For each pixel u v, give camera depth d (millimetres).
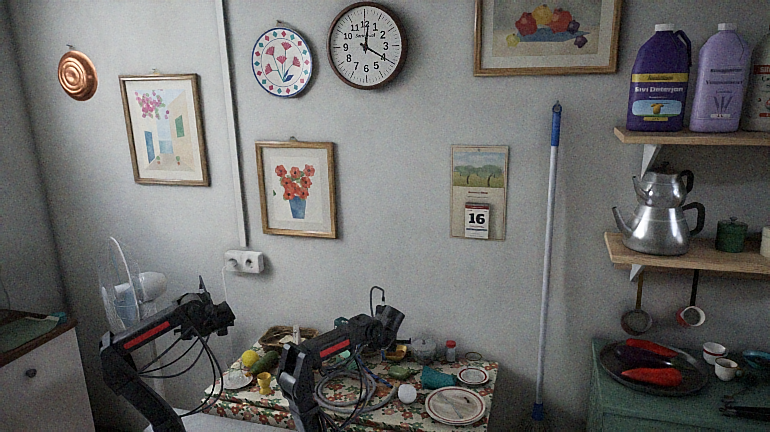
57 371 2055
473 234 1839
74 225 2381
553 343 1882
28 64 2216
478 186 1805
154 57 2036
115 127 2175
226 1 1891
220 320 1512
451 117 1773
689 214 1643
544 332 1813
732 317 1687
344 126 1890
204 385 2414
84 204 2332
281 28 1842
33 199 2330
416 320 2014
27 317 2123
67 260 2451
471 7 1664
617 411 1455
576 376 1890
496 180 1782
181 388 2461
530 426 1889
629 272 1742
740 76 1388
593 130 1658
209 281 2248
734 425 1375
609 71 1585
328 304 2107
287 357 1335
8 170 2214
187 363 2408
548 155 1716
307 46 1832
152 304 2082
